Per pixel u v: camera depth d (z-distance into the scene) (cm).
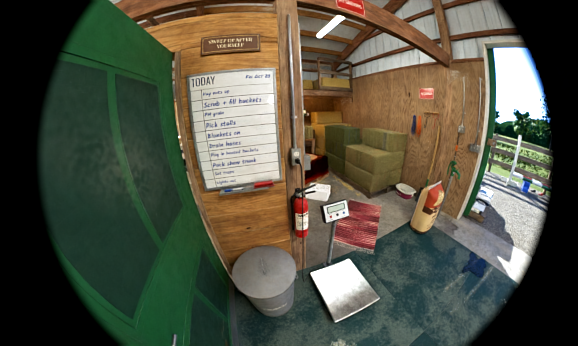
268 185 95.5
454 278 81.0
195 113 75.2
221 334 49.4
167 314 25.9
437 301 68.8
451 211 170.7
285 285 77.2
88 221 14.1
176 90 68.6
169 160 62.8
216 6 186.7
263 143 92.2
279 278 81.3
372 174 253.8
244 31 70.3
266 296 69.5
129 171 33.3
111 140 25.6
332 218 112.9
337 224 207.6
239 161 90.7
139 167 38.7
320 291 107.0
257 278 80.2
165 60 54.4
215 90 75.3
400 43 225.3
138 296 19.4
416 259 123.9
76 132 13.2
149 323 16.8
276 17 72.3
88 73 13.8
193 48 64.5
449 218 167.5
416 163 241.8
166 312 26.1
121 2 31.7
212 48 67.1
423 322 57.0
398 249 145.5
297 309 96.8
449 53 133.2
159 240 41.3
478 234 114.8
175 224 57.0
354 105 398.3
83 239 11.1
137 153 38.2
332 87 370.3
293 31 78.2
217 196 93.4
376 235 175.5
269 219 110.1
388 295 94.9
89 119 17.0
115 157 27.1
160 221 45.6
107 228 19.4
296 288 118.5
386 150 264.1
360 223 203.6
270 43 77.1
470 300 49.5
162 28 52.9
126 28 22.0
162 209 49.2
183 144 78.3
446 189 182.4
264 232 112.1
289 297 86.3
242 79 78.1
